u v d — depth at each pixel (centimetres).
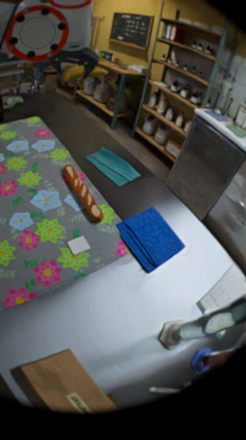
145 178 75.5
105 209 62.6
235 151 120.0
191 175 167.1
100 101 290.1
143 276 47.9
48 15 16.9
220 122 133.8
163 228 57.8
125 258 51.5
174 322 37.9
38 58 20.8
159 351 32.9
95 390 23.5
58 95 126.4
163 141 225.9
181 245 53.6
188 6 129.7
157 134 228.4
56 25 18.3
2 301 39.0
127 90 280.2
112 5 221.1
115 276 47.5
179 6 139.2
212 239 57.8
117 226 58.1
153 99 215.8
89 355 32.5
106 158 80.5
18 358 29.7
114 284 45.9
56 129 93.1
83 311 40.3
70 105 115.5
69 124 97.9
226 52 127.0
